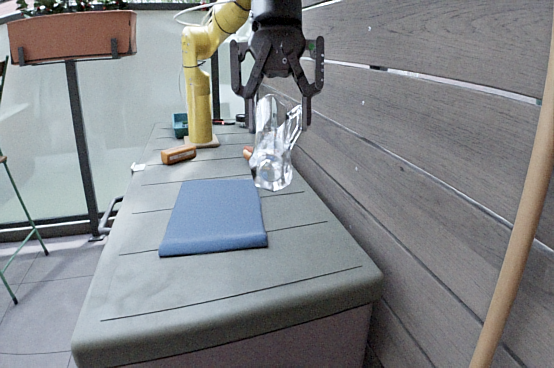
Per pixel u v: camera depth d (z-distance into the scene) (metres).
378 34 0.555
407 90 0.490
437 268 0.448
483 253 0.364
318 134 0.862
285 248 0.541
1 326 0.943
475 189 0.373
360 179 0.656
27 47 1.040
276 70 0.389
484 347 0.312
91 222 1.508
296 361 0.486
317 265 0.502
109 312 0.388
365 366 0.679
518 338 0.313
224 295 0.433
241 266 0.492
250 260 0.507
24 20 1.001
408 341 0.523
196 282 0.454
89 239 1.509
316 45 0.385
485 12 0.334
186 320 0.393
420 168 0.474
